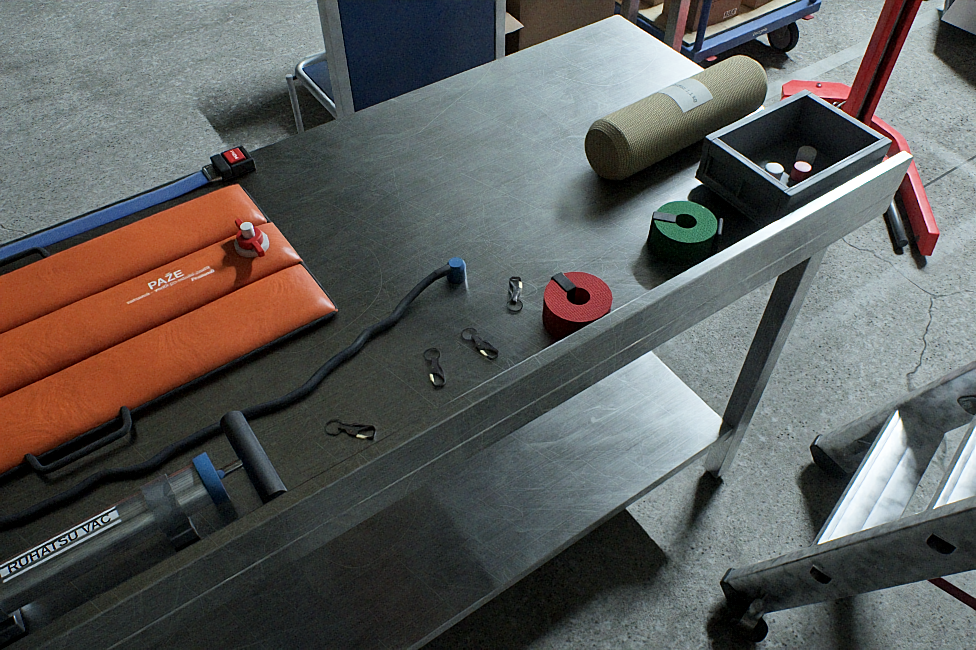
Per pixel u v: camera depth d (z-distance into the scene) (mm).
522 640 1489
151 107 2612
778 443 1772
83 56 2815
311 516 753
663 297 893
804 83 2543
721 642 1487
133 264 979
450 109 1232
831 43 2880
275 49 2847
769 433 1789
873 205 1089
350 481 754
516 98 1252
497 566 1370
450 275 979
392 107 1235
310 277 973
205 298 949
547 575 1571
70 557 690
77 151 2458
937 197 2322
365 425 847
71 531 701
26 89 2679
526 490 1466
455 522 1424
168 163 2420
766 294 2068
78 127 2539
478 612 1523
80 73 2744
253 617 1312
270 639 1289
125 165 2413
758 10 2621
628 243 1036
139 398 853
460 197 1096
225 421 790
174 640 1288
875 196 1071
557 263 1012
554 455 1515
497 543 1398
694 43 2474
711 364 1917
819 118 1118
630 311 878
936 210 2284
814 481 1709
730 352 1941
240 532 706
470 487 1470
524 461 1506
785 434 1787
